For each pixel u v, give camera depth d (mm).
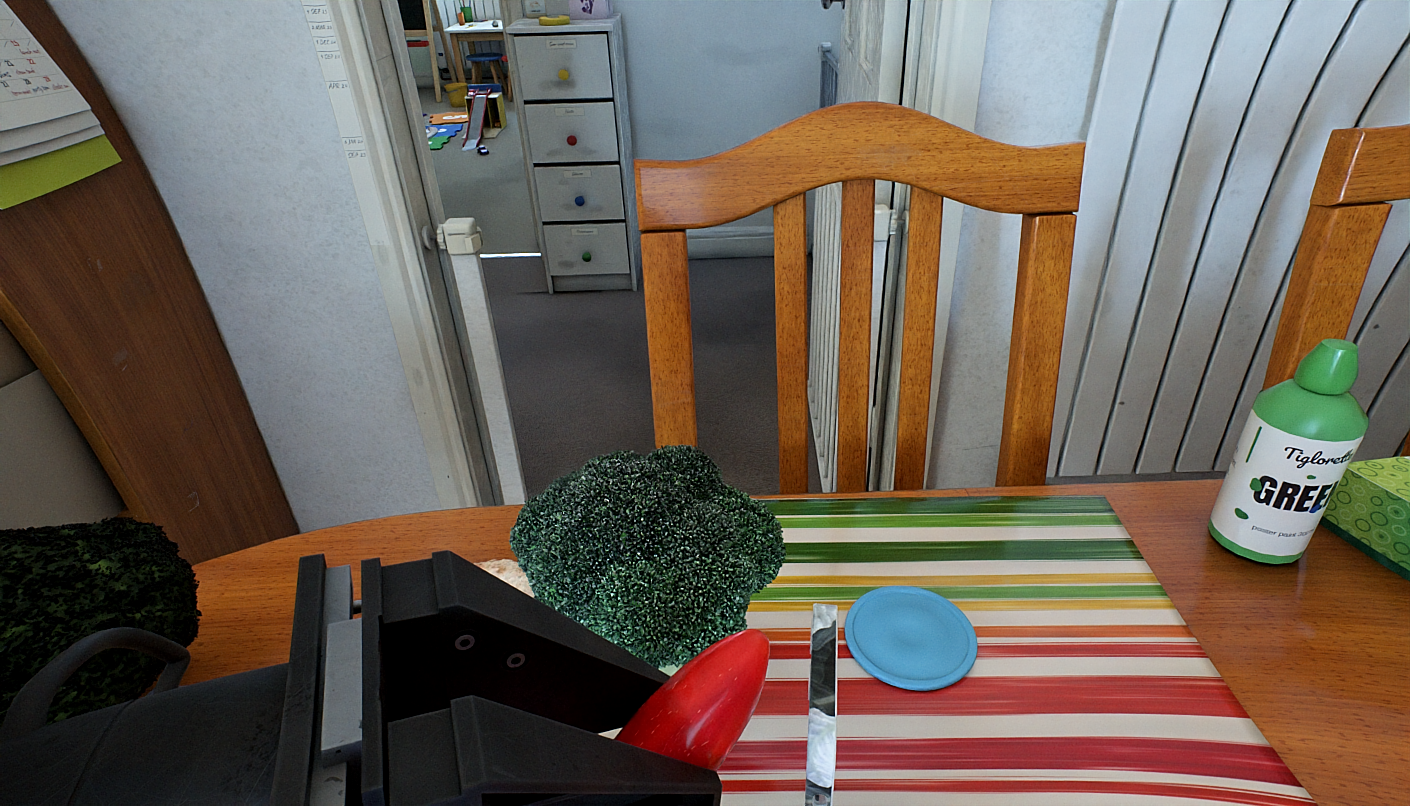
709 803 242
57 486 1057
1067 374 1315
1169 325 1272
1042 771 436
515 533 427
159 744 182
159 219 1200
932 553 583
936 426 1464
